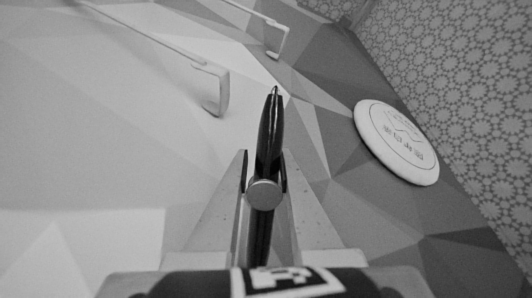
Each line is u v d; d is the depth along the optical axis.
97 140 0.186
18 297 0.121
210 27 0.366
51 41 0.220
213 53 0.328
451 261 0.295
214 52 0.331
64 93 0.196
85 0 0.245
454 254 0.307
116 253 0.149
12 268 0.126
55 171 0.161
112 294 0.052
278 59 0.406
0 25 0.206
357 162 0.330
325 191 0.267
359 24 0.727
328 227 0.091
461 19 0.479
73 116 0.188
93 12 0.269
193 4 0.385
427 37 0.537
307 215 0.097
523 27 0.393
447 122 0.476
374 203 0.294
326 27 0.647
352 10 0.717
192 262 0.075
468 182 0.431
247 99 0.302
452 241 0.322
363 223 0.265
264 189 0.136
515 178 0.377
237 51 0.361
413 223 0.306
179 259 0.076
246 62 0.354
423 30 0.547
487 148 0.414
